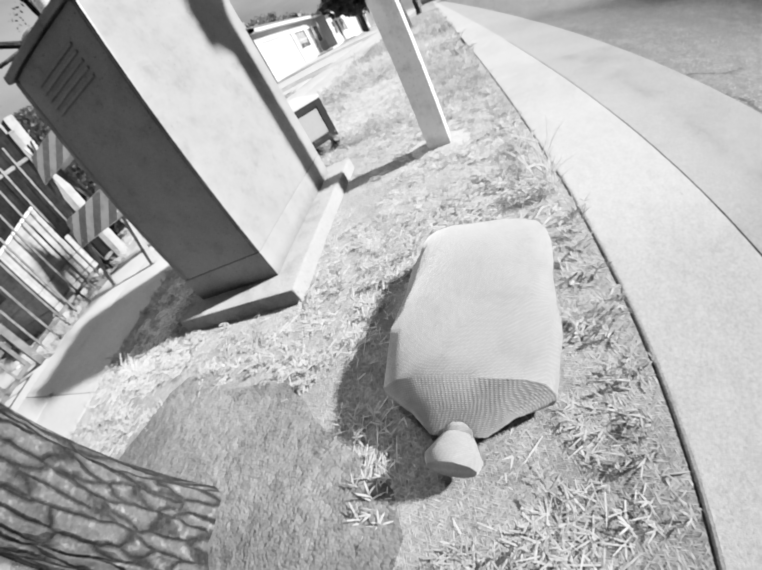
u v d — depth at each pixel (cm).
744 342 37.5
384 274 83.4
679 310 45.3
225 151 81.8
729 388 34.8
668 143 74.7
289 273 92.2
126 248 254.9
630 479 34.9
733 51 97.5
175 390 84.8
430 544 39.6
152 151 67.7
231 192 81.8
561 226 69.6
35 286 187.7
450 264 59.0
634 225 60.5
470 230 64.1
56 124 61.2
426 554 38.8
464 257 58.5
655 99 92.8
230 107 85.8
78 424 95.4
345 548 42.1
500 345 45.1
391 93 224.9
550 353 43.5
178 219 81.9
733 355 37.2
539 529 35.8
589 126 93.3
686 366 39.5
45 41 46.9
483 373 43.4
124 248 253.0
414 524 42.3
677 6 171.0
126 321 137.0
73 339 164.2
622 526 31.9
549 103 114.6
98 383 108.3
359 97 250.7
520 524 37.2
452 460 38.7
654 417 37.9
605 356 47.3
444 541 39.3
